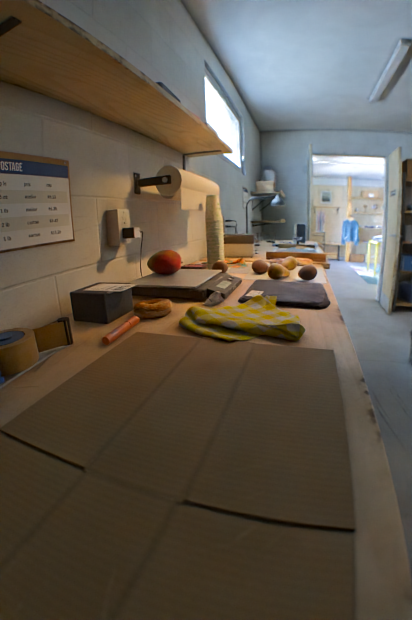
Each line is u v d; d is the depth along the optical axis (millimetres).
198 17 1305
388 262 3455
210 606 136
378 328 2974
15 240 581
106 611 130
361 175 6887
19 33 323
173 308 786
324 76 1997
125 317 727
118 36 776
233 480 241
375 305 3799
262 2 1148
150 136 1055
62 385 403
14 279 595
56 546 172
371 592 134
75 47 403
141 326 659
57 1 510
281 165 3826
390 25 1156
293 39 1503
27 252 622
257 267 1188
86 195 792
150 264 996
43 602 129
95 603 135
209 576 157
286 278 1115
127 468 257
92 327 663
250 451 275
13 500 207
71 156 709
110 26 726
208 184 1283
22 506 203
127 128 931
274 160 3834
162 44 1057
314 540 176
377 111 2592
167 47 1103
